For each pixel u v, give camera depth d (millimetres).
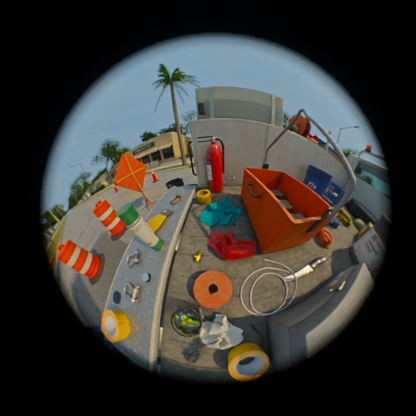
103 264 622
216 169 586
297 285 169
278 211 210
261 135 494
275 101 270
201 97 320
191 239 399
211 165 567
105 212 939
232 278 255
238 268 284
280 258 283
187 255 334
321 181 400
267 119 414
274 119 396
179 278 254
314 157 489
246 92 269
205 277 229
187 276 263
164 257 283
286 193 486
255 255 317
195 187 769
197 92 283
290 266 242
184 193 684
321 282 121
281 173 504
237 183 823
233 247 280
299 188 360
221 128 486
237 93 286
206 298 174
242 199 603
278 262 272
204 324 119
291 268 234
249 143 556
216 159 536
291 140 459
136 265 232
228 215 496
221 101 350
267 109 347
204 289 198
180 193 690
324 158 442
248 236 396
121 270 190
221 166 599
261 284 220
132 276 189
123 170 1165
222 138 543
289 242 241
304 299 107
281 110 316
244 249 292
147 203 2047
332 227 305
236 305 174
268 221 266
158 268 244
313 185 487
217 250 334
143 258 264
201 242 385
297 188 377
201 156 646
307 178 543
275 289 189
